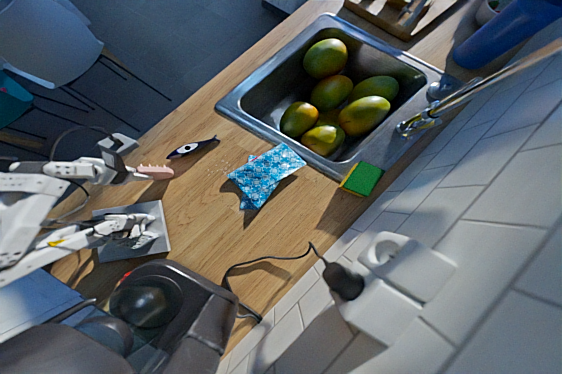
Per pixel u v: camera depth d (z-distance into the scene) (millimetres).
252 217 425
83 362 172
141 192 430
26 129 1390
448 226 219
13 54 717
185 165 441
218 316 308
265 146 450
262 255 413
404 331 165
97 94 1438
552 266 128
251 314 389
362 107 491
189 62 1489
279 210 428
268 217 426
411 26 480
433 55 493
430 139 458
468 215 211
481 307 139
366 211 423
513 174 209
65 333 186
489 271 153
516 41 402
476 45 438
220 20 1550
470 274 162
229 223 422
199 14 1556
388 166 443
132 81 1458
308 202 432
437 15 486
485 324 130
